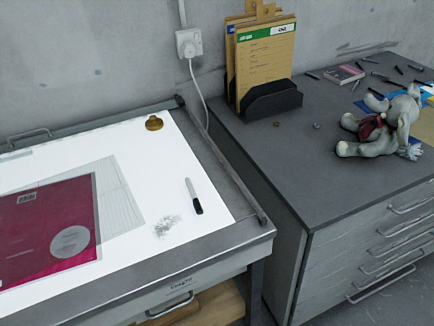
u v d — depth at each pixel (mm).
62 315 608
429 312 1433
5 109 1012
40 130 1024
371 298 1491
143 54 1096
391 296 1494
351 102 1226
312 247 896
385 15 1467
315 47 1403
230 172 870
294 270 983
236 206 798
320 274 1058
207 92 1303
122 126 1099
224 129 1159
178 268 673
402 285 1533
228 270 781
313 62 1451
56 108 1079
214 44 1187
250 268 885
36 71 985
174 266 677
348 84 1337
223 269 767
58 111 1088
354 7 1363
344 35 1433
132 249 715
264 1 1169
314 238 866
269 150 1024
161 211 797
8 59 934
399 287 1526
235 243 715
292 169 951
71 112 1109
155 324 1190
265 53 1085
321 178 916
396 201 960
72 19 942
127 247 720
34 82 1001
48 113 1077
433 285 1527
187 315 1244
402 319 1415
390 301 1477
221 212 786
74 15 938
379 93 1252
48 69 996
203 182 870
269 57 1102
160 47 1107
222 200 817
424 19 1596
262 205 1063
